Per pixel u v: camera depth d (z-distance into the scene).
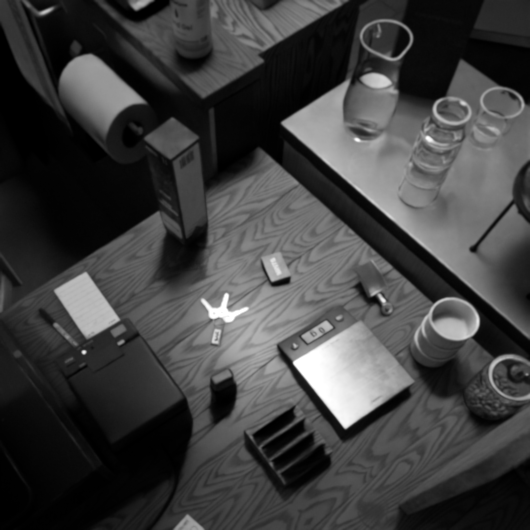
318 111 1.119
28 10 1.241
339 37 1.161
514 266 0.970
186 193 0.916
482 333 1.008
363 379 0.908
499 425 0.904
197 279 1.025
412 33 1.017
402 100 1.124
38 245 2.112
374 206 1.033
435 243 0.992
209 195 1.097
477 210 1.017
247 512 0.862
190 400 0.935
